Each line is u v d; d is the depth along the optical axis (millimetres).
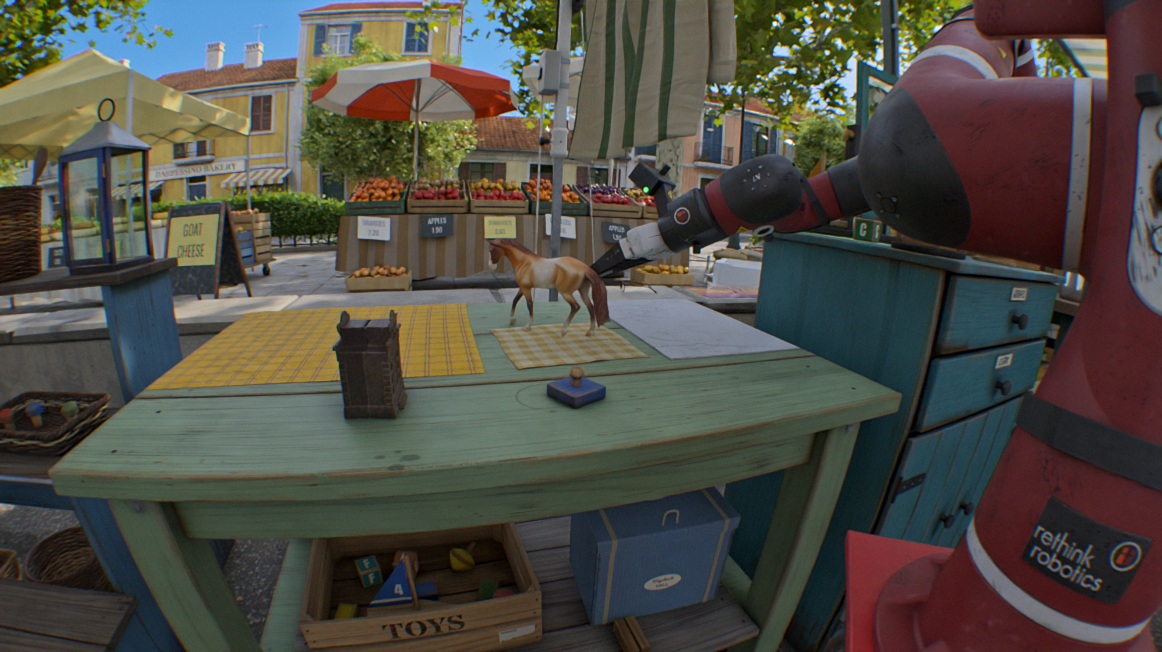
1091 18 130
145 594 548
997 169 206
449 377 551
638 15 768
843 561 706
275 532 386
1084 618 117
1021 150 190
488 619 594
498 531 868
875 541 324
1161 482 98
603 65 932
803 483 605
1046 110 173
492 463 375
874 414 530
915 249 600
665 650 639
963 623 179
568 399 488
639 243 651
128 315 631
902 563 294
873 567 295
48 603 393
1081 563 122
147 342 696
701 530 674
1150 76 90
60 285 524
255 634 728
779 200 554
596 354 661
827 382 583
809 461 595
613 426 450
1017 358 681
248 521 374
